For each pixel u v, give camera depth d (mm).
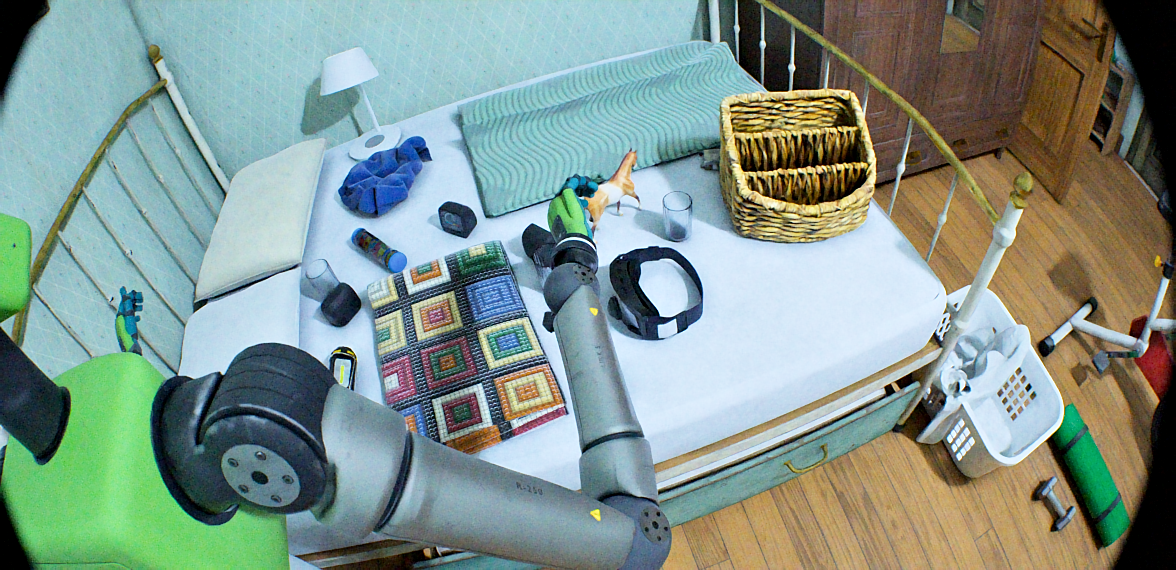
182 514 310
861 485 1408
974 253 1838
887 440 1474
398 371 1126
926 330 1068
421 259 1363
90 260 978
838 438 1288
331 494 358
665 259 1235
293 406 335
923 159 1956
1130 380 1269
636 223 1319
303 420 333
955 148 1952
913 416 1499
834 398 1149
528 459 991
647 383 1049
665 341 1101
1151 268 1522
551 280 717
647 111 1575
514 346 1124
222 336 1133
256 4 1410
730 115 1155
